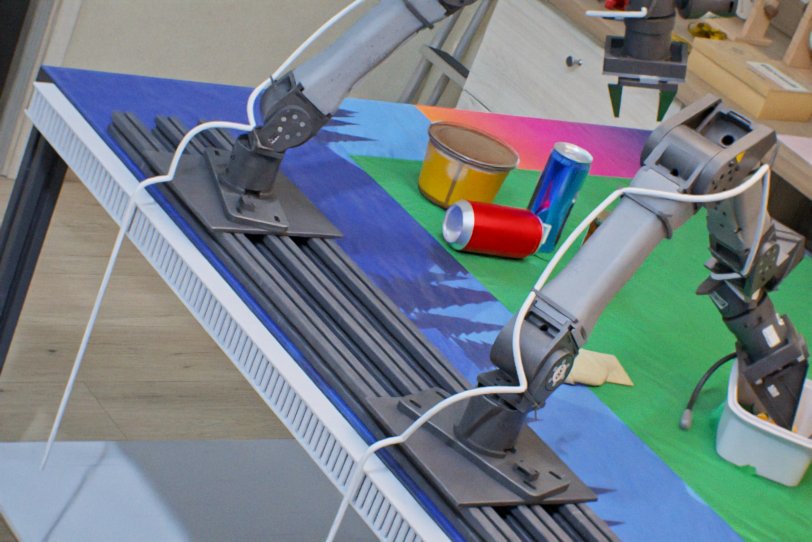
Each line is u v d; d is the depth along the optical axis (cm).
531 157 318.7
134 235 256.3
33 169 285.6
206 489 321.4
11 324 296.5
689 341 276.9
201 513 315.0
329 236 257.9
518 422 218.7
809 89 361.4
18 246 290.0
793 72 383.9
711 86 362.9
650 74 257.3
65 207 447.2
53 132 273.3
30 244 291.4
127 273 430.1
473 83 406.3
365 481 218.0
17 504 300.2
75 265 425.2
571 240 219.9
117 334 405.8
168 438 378.3
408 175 294.3
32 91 442.5
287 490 329.5
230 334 238.9
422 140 308.8
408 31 250.5
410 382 231.4
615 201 314.3
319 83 251.5
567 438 239.8
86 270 424.9
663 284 291.6
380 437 223.2
